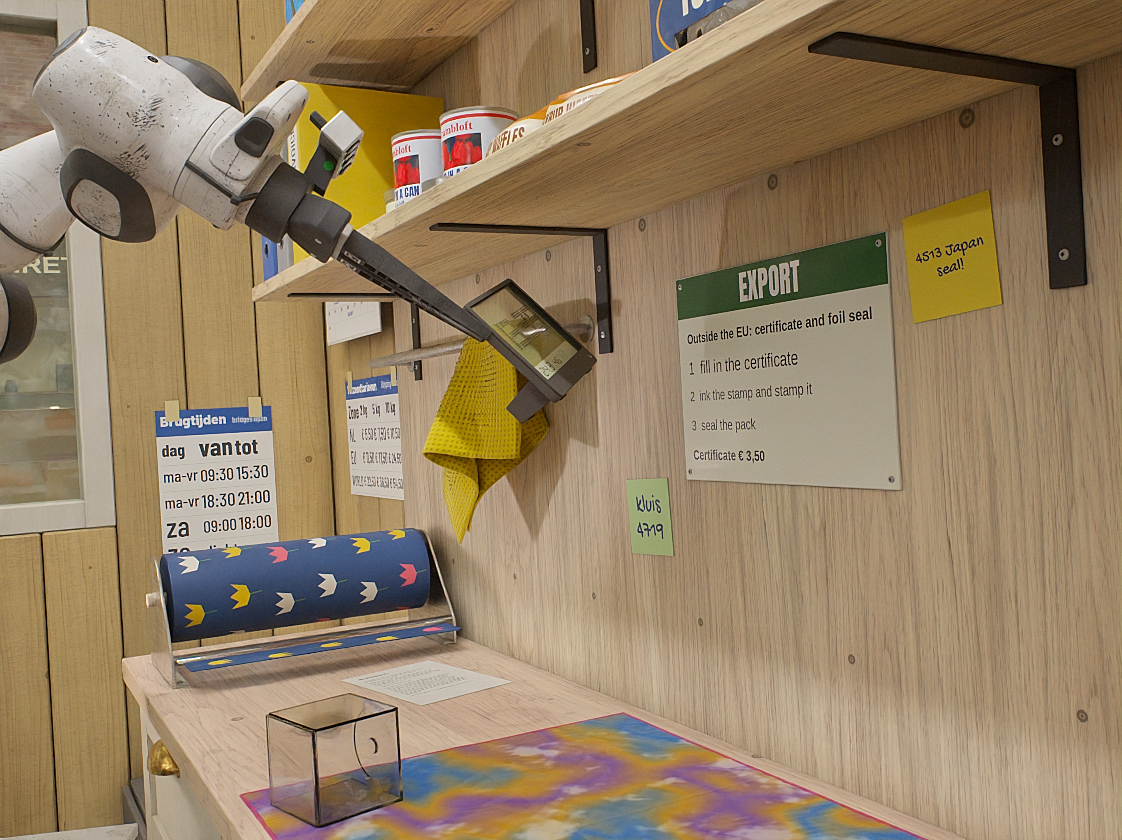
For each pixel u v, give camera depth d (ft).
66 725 6.172
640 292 3.545
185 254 6.546
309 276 4.487
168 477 6.464
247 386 6.704
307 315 6.897
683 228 3.315
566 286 3.980
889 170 2.568
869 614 2.700
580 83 3.818
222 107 2.779
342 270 4.365
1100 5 1.776
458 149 3.756
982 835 2.424
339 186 4.582
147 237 3.025
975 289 2.362
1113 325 2.085
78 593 6.219
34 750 6.092
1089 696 2.171
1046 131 2.178
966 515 2.419
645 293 3.519
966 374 2.399
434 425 4.077
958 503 2.437
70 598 6.198
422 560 5.000
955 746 2.480
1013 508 2.308
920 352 2.513
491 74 4.447
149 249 6.449
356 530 6.592
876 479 2.645
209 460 6.580
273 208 2.810
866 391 2.660
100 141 2.729
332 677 4.351
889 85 2.171
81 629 6.222
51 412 7.038
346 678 4.320
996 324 2.323
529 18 4.130
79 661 6.213
